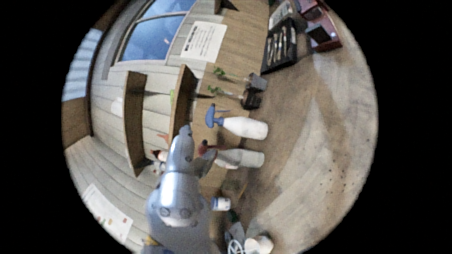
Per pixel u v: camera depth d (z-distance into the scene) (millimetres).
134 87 419
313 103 174
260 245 75
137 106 499
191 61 521
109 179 336
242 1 361
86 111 383
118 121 574
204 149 319
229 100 602
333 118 108
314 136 158
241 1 362
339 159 71
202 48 496
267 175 292
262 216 202
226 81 570
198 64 530
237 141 681
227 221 395
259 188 302
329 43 64
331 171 80
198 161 140
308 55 173
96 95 456
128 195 355
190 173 96
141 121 580
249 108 624
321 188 85
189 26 440
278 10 240
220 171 749
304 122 201
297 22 162
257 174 353
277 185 224
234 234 254
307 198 105
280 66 316
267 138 367
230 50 516
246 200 343
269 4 312
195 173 113
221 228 387
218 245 231
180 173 82
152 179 646
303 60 201
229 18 435
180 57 507
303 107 211
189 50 493
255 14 416
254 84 449
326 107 131
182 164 100
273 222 145
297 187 152
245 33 479
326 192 65
